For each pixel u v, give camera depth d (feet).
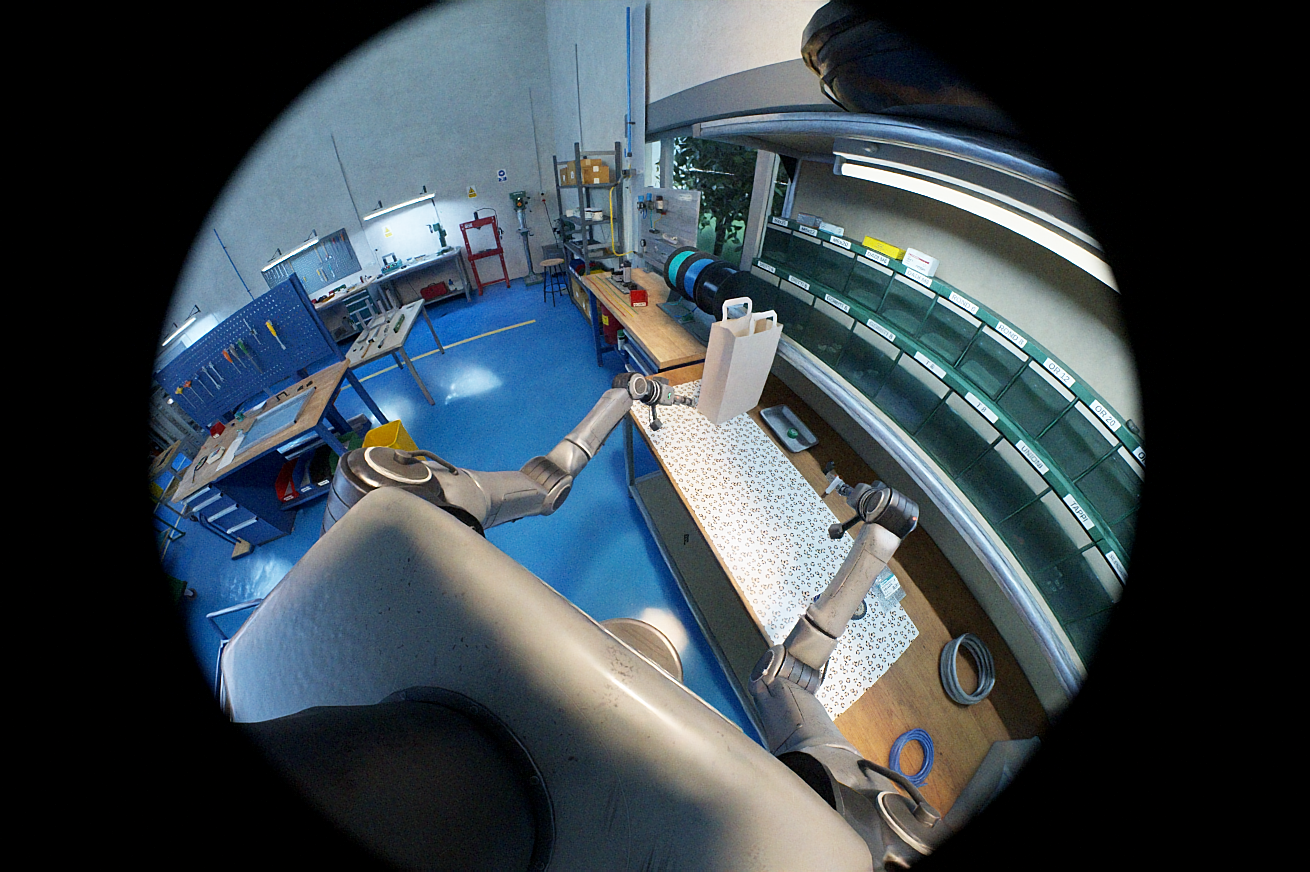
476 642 0.264
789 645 1.158
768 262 2.932
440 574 0.312
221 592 3.260
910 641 1.727
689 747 0.204
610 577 5.017
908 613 1.892
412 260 12.066
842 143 1.205
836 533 1.515
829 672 1.689
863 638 1.822
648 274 7.055
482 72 6.726
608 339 9.973
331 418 5.725
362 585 0.286
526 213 13.463
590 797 0.169
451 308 13.558
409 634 0.258
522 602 0.301
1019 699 1.055
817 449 3.164
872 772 0.367
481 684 0.235
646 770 0.189
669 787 0.177
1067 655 0.663
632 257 7.875
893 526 1.111
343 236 9.218
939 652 1.603
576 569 5.097
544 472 1.627
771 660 1.137
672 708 0.235
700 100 3.096
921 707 1.345
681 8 1.993
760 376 3.171
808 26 0.511
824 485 2.837
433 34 4.244
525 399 8.180
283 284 3.065
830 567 2.260
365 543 0.326
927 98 0.418
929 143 0.616
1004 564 1.228
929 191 0.957
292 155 4.869
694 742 0.208
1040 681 1.013
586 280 6.787
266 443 3.206
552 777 0.180
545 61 7.335
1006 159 0.386
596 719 0.223
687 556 4.769
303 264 8.751
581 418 7.646
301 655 0.203
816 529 2.512
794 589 2.160
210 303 5.996
